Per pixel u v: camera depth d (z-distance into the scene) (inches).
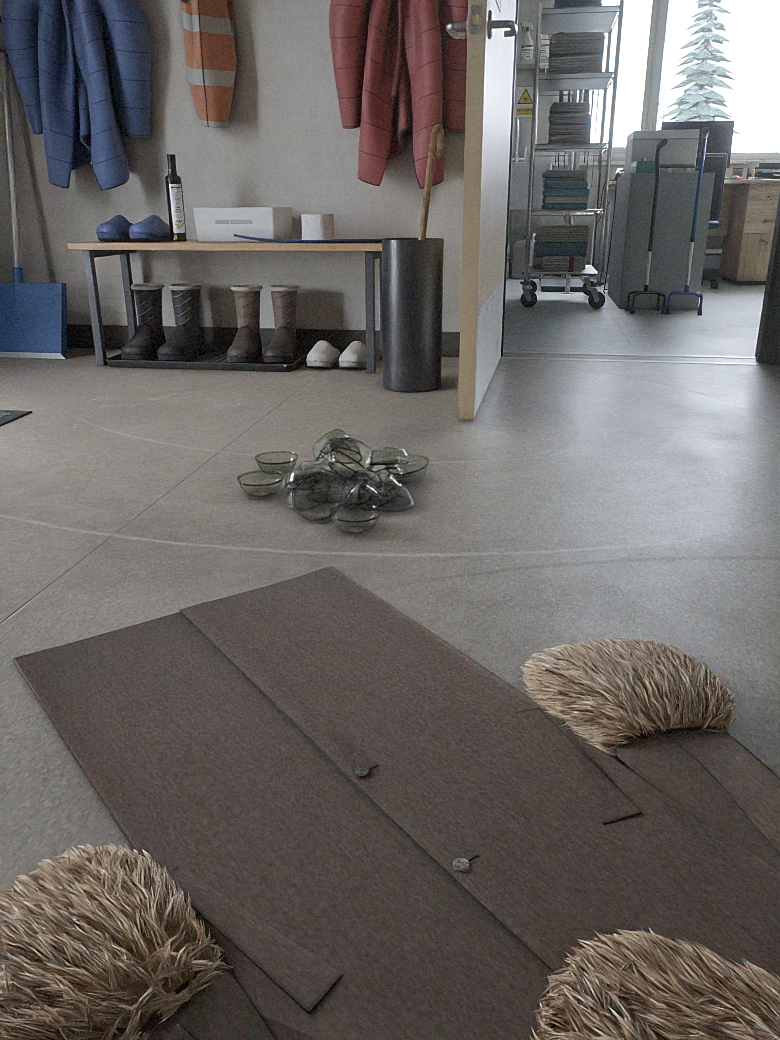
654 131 192.90
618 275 196.15
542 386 110.70
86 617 49.19
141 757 36.26
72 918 25.91
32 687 41.47
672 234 184.23
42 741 37.83
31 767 36.09
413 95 115.12
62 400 103.85
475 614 49.36
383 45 112.71
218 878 29.72
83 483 72.86
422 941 27.21
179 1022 23.99
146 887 27.68
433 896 28.97
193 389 109.74
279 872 30.03
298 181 126.67
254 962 26.28
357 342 123.93
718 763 35.11
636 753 35.68
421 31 110.23
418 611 49.75
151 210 131.88
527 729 38.07
